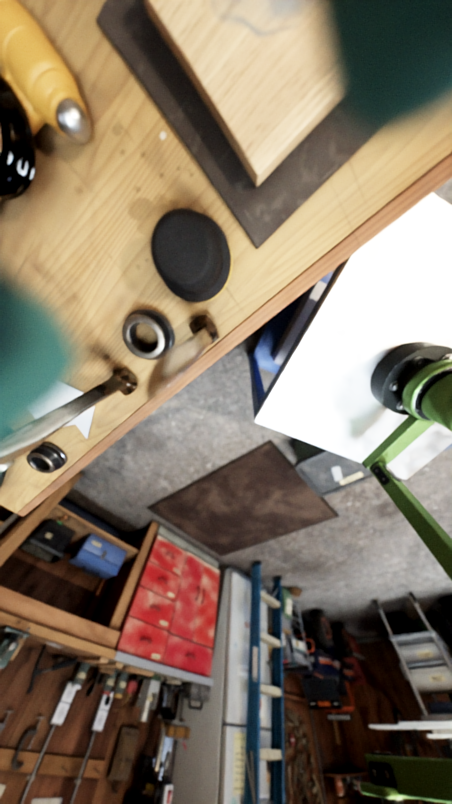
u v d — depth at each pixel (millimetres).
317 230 180
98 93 146
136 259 199
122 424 303
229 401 1305
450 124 143
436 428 490
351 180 162
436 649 2144
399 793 210
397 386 385
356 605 2840
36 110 132
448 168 154
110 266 203
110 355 250
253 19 113
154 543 1894
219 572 2276
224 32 116
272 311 215
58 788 1045
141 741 1421
